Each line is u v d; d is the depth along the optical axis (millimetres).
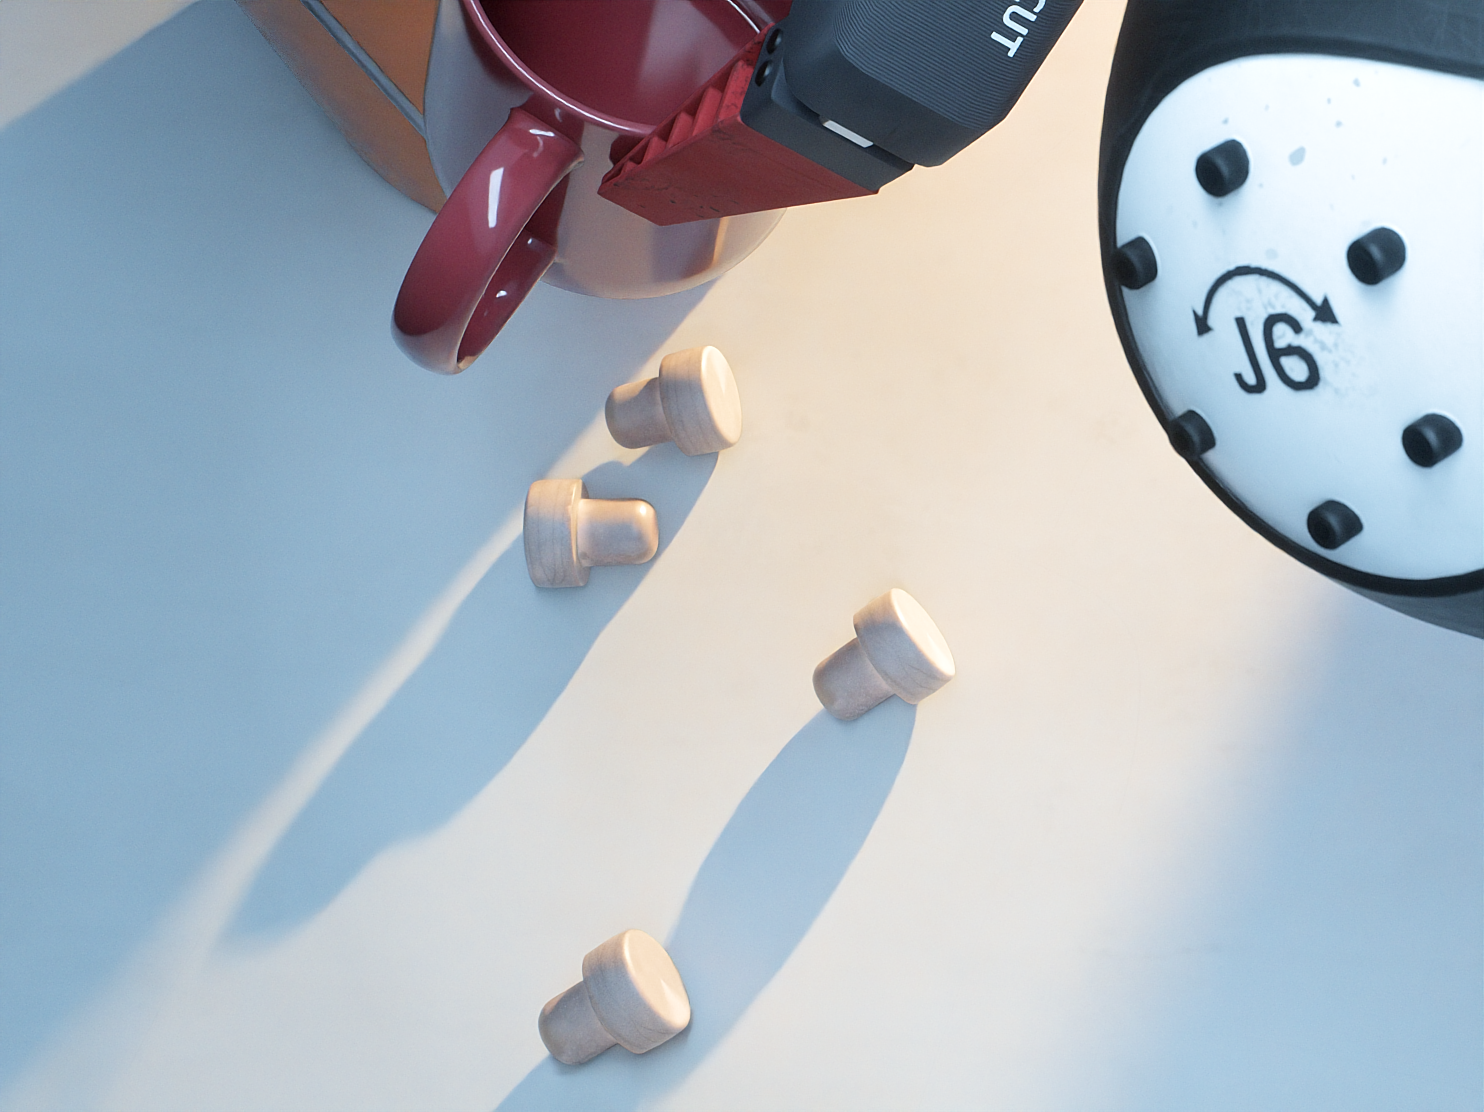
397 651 933
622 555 925
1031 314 978
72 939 895
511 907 895
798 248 992
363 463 962
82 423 972
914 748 913
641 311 983
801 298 983
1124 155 365
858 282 985
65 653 936
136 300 992
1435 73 335
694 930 890
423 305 620
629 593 939
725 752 914
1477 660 919
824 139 546
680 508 951
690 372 936
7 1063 879
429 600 940
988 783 907
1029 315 978
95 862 906
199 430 969
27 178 1014
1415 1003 873
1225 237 353
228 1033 881
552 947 889
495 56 606
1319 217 344
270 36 923
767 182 576
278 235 1001
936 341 975
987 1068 868
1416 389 346
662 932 890
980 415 962
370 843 905
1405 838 895
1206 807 901
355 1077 874
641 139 610
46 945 895
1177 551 939
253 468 963
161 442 968
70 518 957
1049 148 1006
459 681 928
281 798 913
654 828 904
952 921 888
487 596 940
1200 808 901
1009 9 523
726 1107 866
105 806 913
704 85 580
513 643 933
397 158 961
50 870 905
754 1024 877
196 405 974
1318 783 903
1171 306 365
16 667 935
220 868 903
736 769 912
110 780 917
